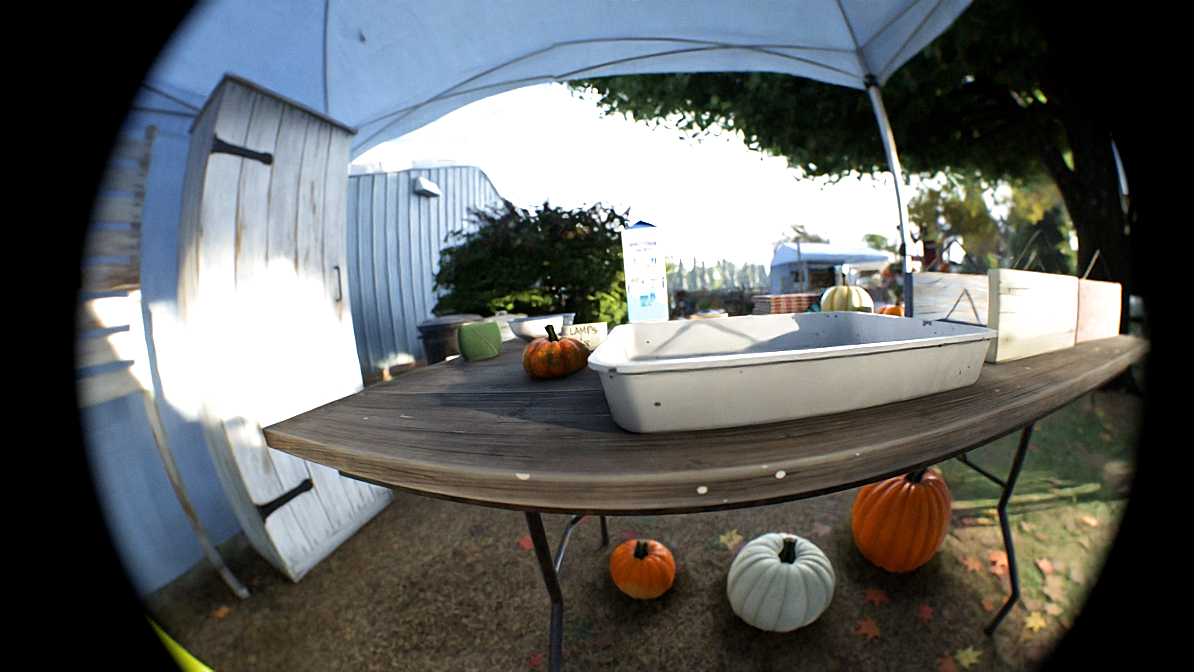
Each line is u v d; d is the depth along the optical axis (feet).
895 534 1.690
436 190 16.426
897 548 1.633
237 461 1.533
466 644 1.716
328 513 2.519
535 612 2.156
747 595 1.745
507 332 8.834
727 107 9.587
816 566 1.679
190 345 1.419
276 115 1.686
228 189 1.391
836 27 2.360
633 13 2.707
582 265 10.139
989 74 3.032
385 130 3.578
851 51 2.531
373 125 3.609
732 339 1.346
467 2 2.273
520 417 0.764
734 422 0.577
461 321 6.918
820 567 1.671
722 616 1.949
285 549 1.775
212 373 1.399
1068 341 0.476
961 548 1.553
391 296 13.872
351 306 11.156
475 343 1.663
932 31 1.264
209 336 1.382
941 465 2.916
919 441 0.400
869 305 1.441
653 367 0.536
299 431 0.628
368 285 12.211
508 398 0.937
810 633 1.527
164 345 1.305
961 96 4.579
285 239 2.238
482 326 1.677
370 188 11.692
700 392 0.561
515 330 2.281
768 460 0.452
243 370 1.759
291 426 0.660
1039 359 0.505
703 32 2.924
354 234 11.073
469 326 1.654
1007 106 3.058
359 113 3.448
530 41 3.030
